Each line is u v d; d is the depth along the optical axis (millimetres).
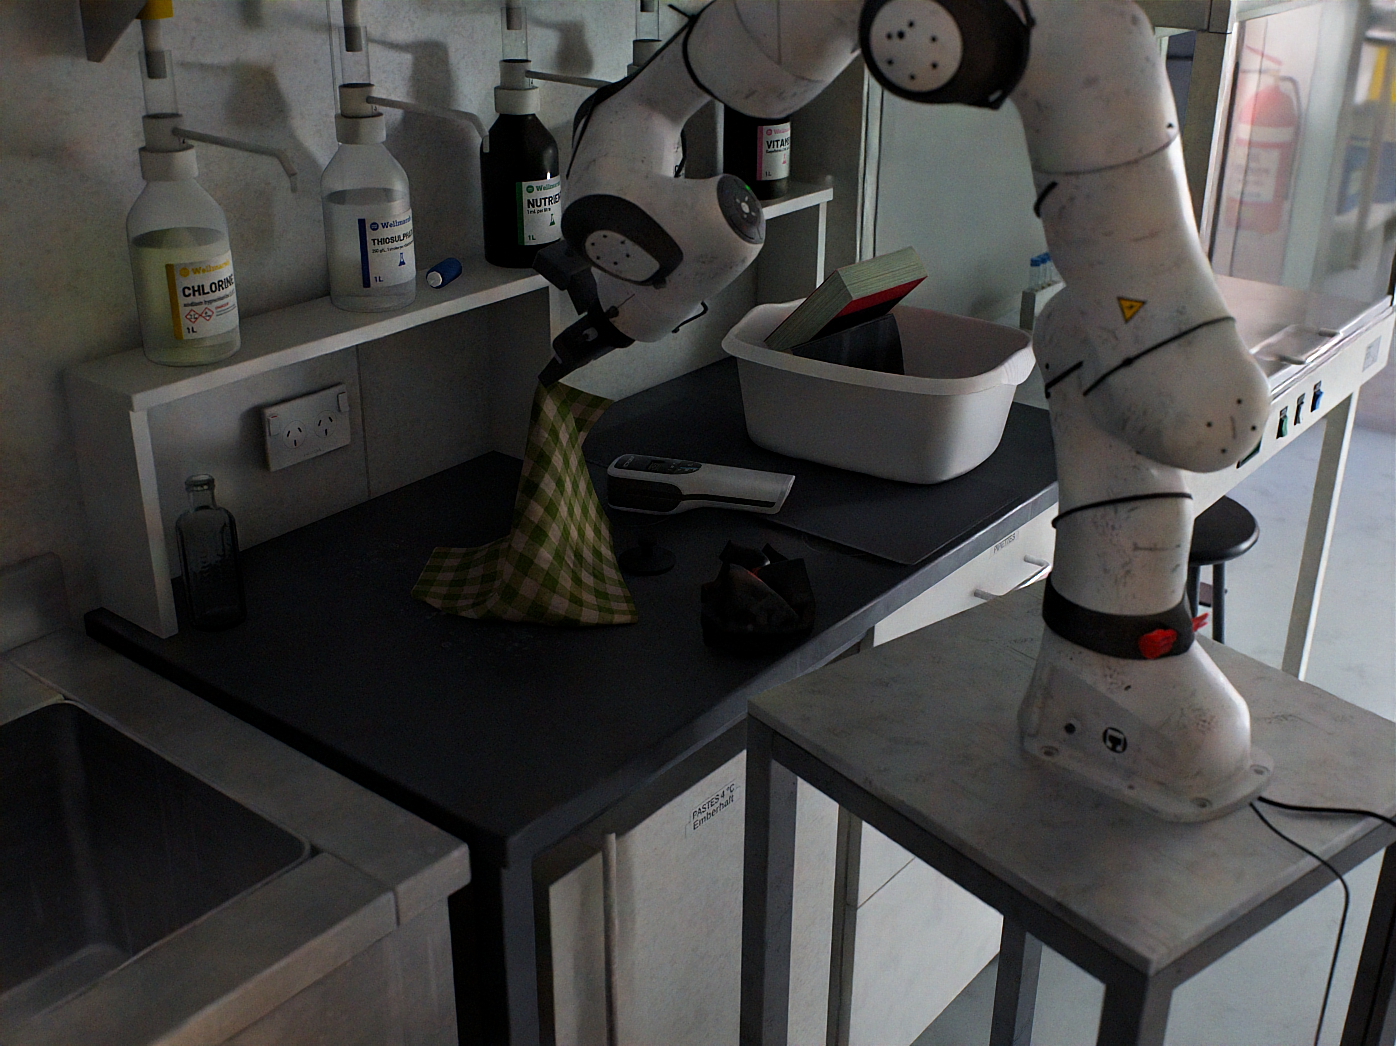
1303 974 2467
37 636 1570
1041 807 1285
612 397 2220
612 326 1524
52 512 1571
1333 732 1393
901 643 1537
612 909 1419
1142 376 1169
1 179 1438
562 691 1489
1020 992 1865
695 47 1260
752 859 1502
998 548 1951
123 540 1560
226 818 1340
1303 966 2484
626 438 2079
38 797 1474
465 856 1270
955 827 1259
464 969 1537
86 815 1508
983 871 1240
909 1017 2130
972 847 1240
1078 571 1300
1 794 1443
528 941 1388
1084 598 1303
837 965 1959
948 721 1406
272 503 1789
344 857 1252
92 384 1498
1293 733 1391
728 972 1712
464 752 1391
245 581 1694
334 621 1613
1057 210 1168
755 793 1470
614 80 2050
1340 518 4073
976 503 1893
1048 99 1122
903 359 2154
